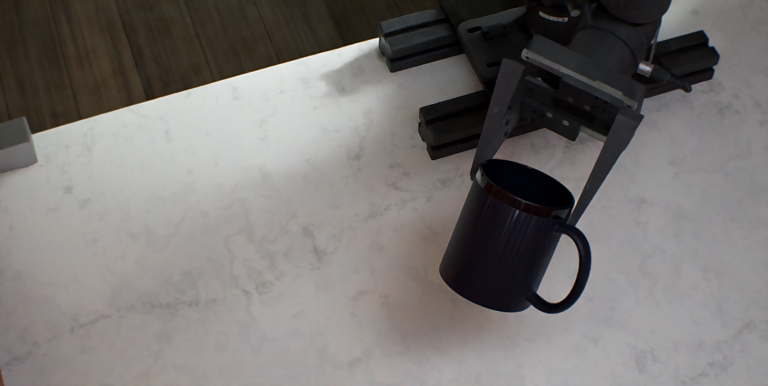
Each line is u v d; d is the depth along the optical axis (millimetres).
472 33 1210
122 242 1138
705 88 1245
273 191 1171
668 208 1161
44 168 1186
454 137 1169
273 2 2256
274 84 1244
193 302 1103
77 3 2258
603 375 1063
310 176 1181
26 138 1162
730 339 1082
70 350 1075
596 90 914
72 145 1201
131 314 1096
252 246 1137
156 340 1081
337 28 2220
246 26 2223
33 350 1074
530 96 967
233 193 1170
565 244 1139
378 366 1068
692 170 1186
